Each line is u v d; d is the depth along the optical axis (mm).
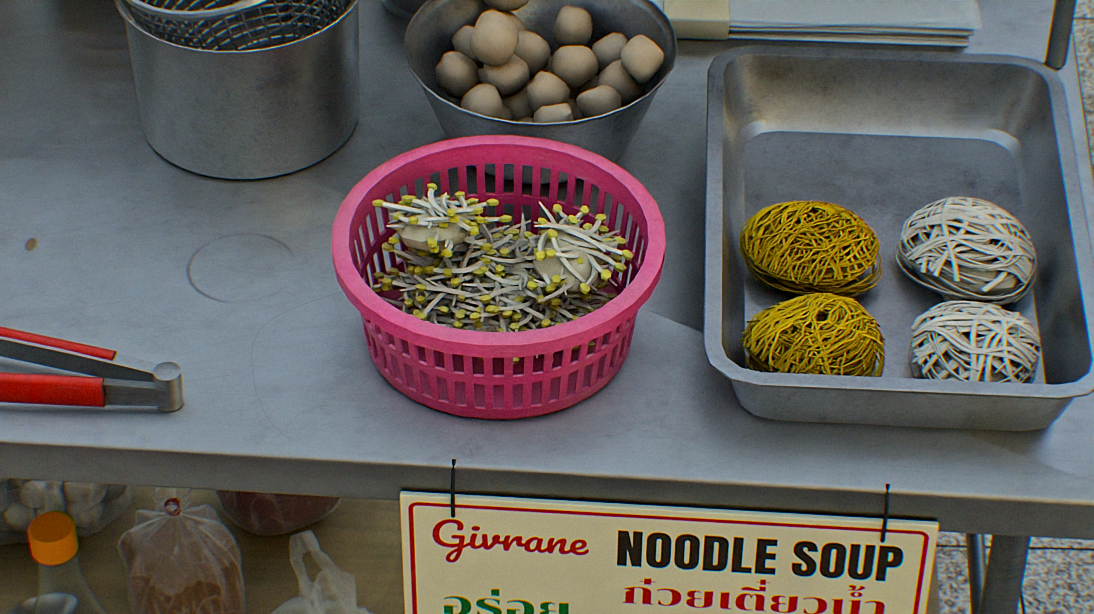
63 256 1541
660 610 1461
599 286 1470
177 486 1432
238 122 1566
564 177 1579
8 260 1538
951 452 1416
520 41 1604
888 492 1394
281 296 1514
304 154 1599
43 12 1741
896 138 1636
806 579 1435
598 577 1447
